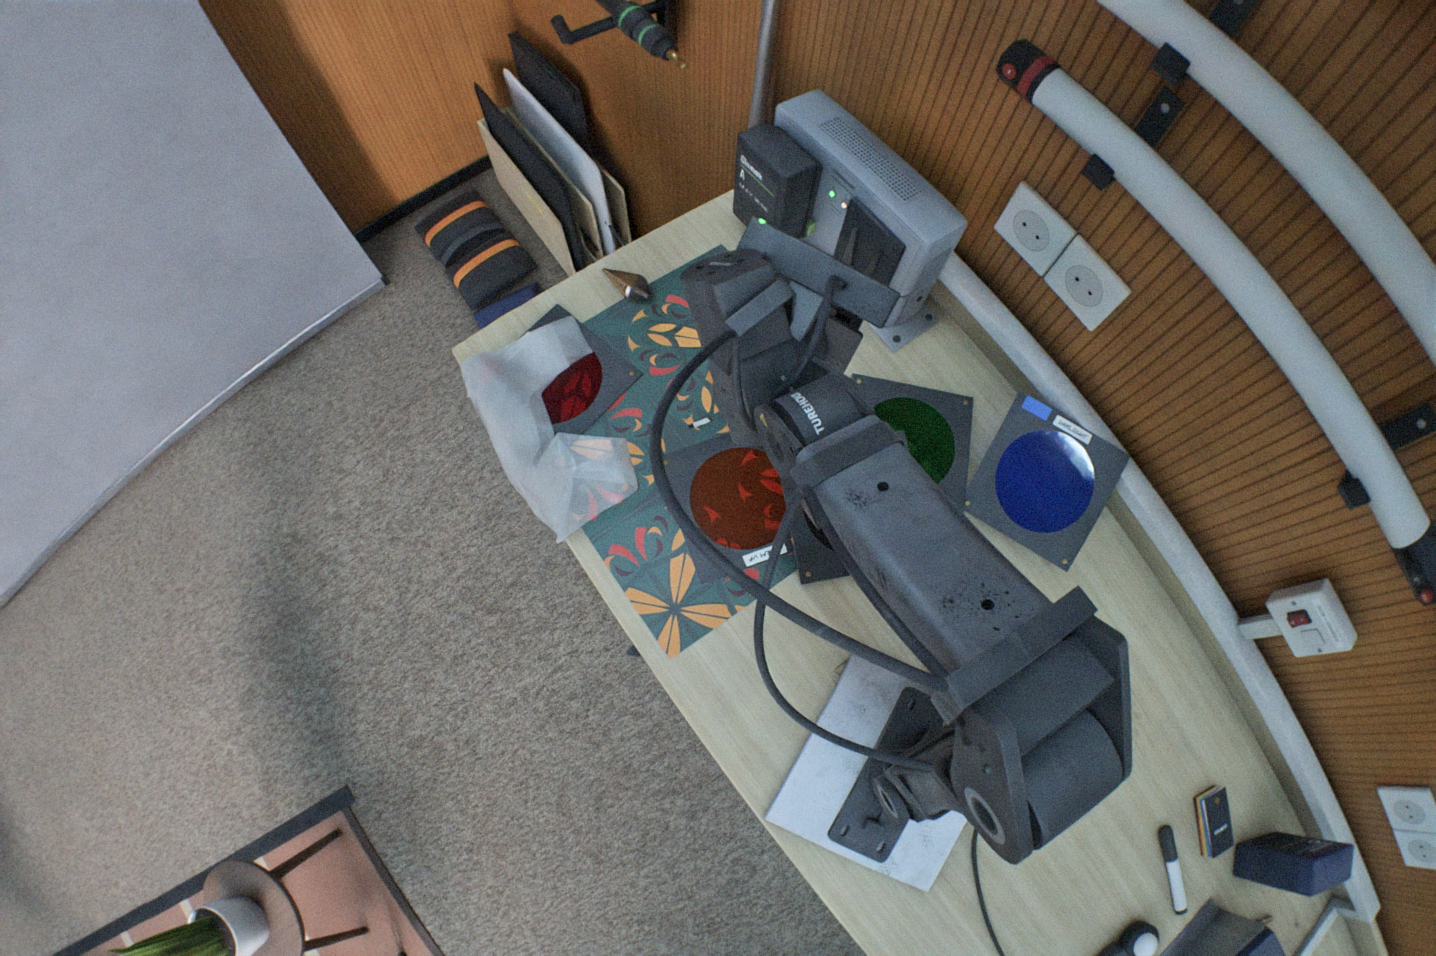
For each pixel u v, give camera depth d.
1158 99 0.383
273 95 1.303
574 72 1.487
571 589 1.581
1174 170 0.387
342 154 1.617
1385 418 0.339
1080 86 0.406
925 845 0.589
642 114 1.315
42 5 0.555
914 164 0.727
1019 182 0.600
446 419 1.732
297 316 1.691
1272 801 0.581
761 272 0.395
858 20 0.636
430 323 1.837
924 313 0.805
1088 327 0.623
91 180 0.907
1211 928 0.519
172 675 1.467
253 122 1.115
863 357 0.787
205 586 1.561
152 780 1.354
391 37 1.398
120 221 1.037
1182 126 0.393
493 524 1.635
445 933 1.278
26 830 1.227
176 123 0.974
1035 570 0.698
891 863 0.584
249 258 1.406
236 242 1.338
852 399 0.382
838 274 0.435
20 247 0.861
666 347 0.790
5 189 0.745
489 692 1.493
